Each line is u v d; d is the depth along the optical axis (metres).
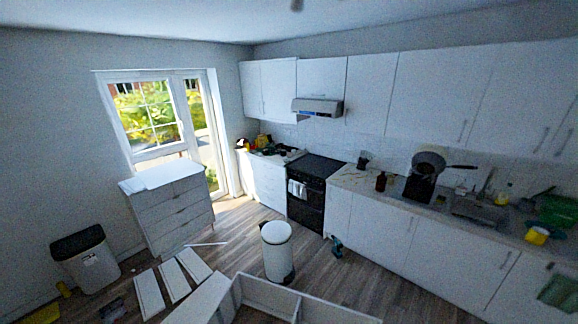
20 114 1.632
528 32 1.406
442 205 1.782
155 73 2.427
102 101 1.978
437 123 1.659
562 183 1.532
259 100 2.940
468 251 1.594
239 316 1.861
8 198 1.696
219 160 3.434
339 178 2.278
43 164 1.794
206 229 2.916
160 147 2.701
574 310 1.260
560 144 1.282
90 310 1.957
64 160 1.886
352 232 2.301
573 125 1.225
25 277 1.891
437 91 1.589
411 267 1.966
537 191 1.632
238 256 2.468
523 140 1.379
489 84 1.394
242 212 3.239
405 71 1.681
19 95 1.605
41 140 1.750
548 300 1.324
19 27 1.517
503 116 1.402
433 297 1.949
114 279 2.218
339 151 2.709
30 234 1.844
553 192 1.577
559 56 1.175
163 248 2.357
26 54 1.581
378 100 1.892
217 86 2.844
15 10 1.151
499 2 1.377
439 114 1.630
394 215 1.898
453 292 1.781
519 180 1.678
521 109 1.338
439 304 1.890
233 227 2.933
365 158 2.369
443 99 1.582
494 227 1.741
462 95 1.503
